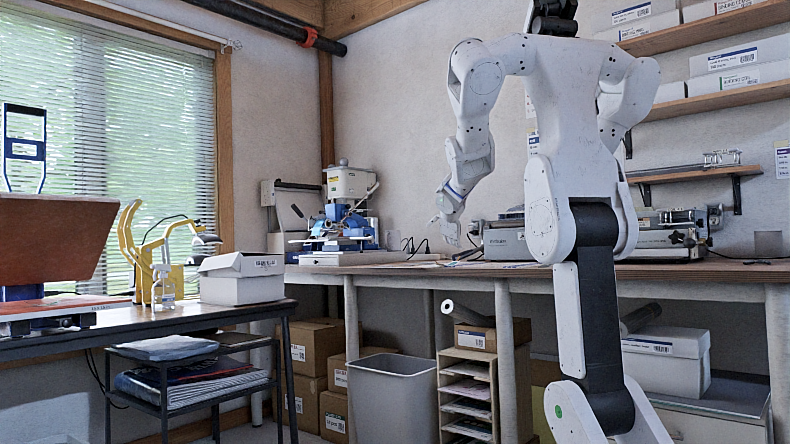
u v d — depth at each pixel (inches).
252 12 110.41
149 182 101.20
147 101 102.01
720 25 72.20
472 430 74.96
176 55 106.83
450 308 71.05
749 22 71.51
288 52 128.90
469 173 58.21
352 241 101.25
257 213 119.28
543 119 49.20
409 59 118.19
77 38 92.73
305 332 107.93
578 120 47.17
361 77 128.71
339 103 134.11
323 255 95.18
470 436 79.74
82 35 92.83
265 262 84.54
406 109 118.66
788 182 71.58
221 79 113.08
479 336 76.75
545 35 48.67
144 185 100.06
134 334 67.31
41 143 70.12
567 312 46.09
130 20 98.46
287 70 128.35
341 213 99.40
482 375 73.27
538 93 49.12
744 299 52.51
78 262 68.95
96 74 95.01
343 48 131.28
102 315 75.93
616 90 52.47
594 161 46.86
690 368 55.85
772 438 54.00
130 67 99.38
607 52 49.54
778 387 50.02
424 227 114.80
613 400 43.91
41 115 69.94
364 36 128.12
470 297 106.50
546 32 50.36
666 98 76.49
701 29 73.39
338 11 131.32
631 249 46.22
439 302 111.83
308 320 119.83
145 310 80.51
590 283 44.94
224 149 112.72
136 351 74.28
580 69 48.24
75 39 92.74
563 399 44.28
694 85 73.84
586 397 43.59
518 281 69.56
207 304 86.22
